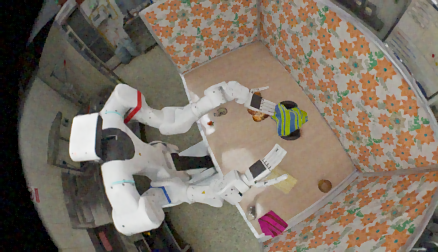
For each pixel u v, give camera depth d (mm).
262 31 1096
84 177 612
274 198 742
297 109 867
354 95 585
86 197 532
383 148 511
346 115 702
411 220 168
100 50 1758
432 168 229
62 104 581
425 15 273
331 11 448
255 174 460
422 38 383
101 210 524
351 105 633
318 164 810
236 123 926
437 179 177
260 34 1160
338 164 802
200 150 1256
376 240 220
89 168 657
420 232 100
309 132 892
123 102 368
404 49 560
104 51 1866
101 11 1087
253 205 728
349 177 770
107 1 1074
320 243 394
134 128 1530
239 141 880
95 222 449
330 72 669
